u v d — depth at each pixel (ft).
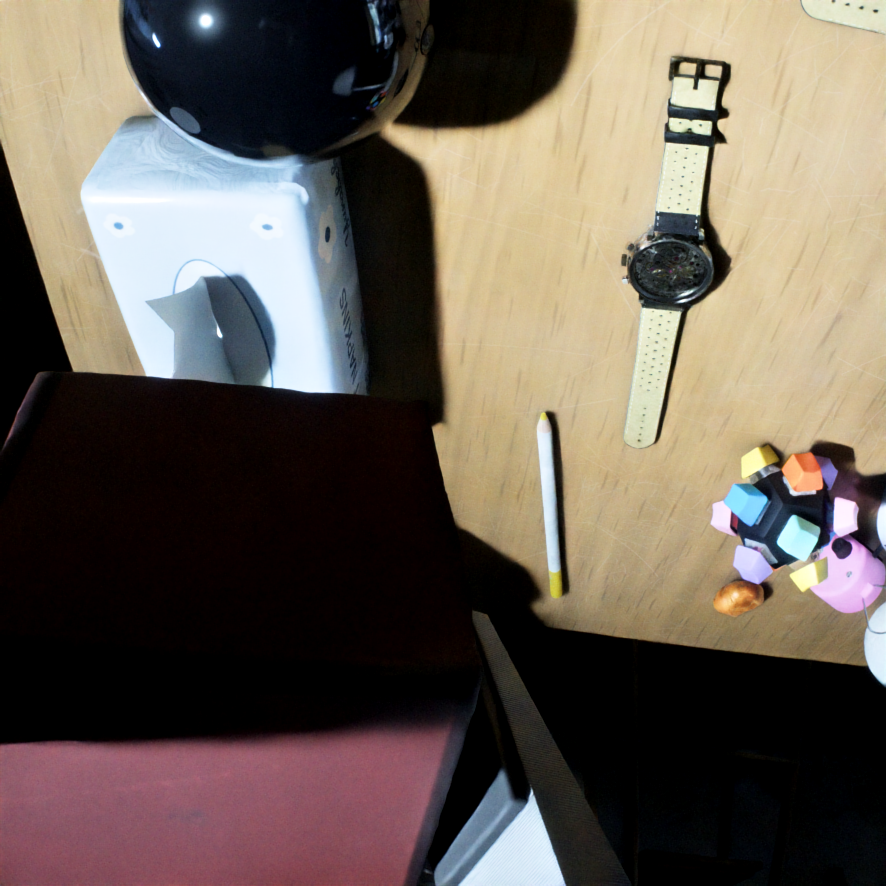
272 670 0.265
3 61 1.250
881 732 8.620
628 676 7.164
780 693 8.166
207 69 0.870
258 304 1.299
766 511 1.604
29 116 1.328
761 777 8.408
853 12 1.016
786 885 7.754
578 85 1.184
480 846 0.314
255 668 0.264
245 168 1.179
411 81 0.971
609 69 1.158
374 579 0.307
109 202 1.187
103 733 0.265
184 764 0.275
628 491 1.866
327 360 1.385
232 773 0.280
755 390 1.585
